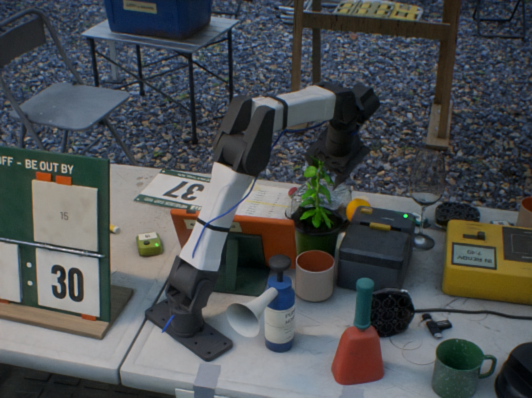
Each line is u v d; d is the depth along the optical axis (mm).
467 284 1679
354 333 1466
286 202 2018
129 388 2130
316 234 1720
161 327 1641
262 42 4949
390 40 4964
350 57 4734
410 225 1736
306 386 1507
